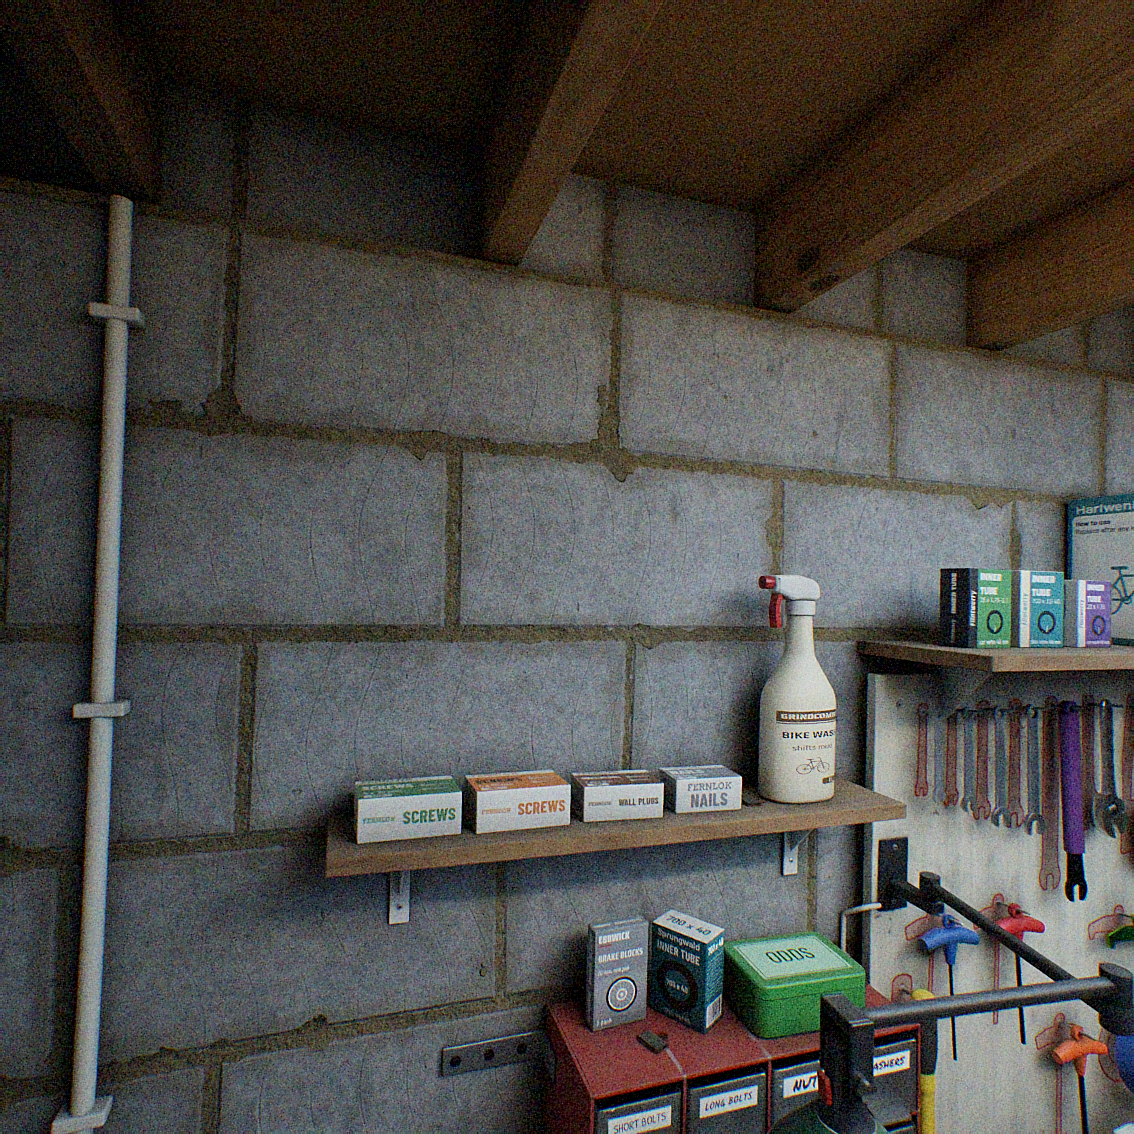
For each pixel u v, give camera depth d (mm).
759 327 941
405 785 727
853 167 784
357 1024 769
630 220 915
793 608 864
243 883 734
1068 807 1006
